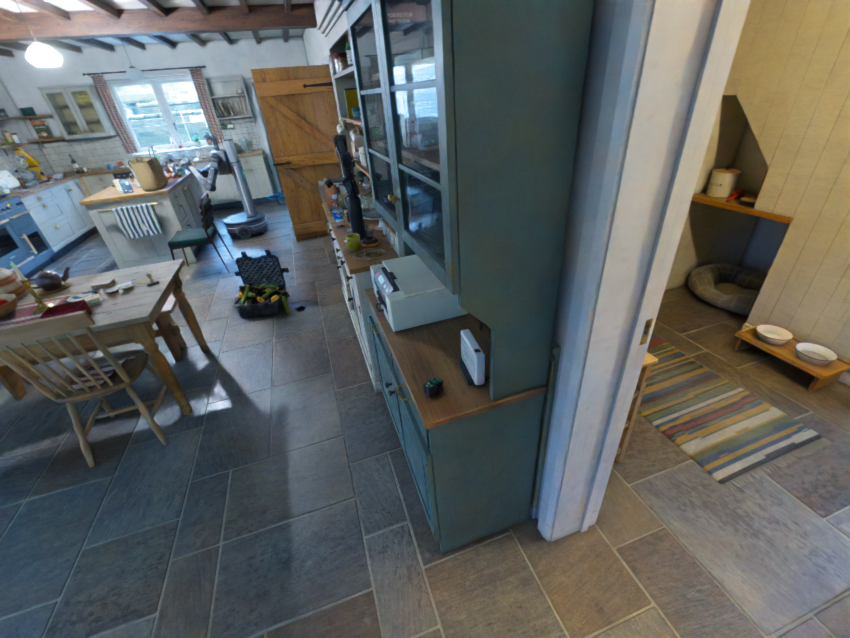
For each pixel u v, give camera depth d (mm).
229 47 6578
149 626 1441
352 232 2331
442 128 777
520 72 751
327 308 3518
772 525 1581
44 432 2393
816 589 1380
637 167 807
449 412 1183
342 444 2125
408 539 1646
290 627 1404
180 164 4943
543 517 1559
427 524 1697
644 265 960
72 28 4075
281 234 5609
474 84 735
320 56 5143
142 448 2214
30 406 2625
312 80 4417
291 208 5023
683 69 731
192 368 2864
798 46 2087
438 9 669
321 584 1520
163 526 1786
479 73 728
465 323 1620
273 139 4578
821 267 2215
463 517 1498
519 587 1458
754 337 2455
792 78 2143
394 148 1178
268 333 3216
